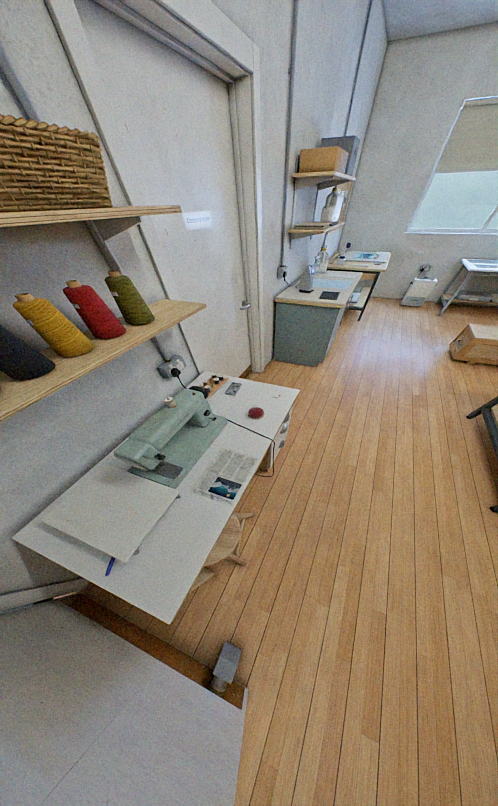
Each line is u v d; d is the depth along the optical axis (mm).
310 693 888
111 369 836
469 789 739
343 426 1913
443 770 765
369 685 900
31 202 390
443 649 967
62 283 608
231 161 1106
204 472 872
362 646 978
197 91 832
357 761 780
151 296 874
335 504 1430
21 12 407
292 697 882
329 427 1907
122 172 624
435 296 3967
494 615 1042
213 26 697
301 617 1049
